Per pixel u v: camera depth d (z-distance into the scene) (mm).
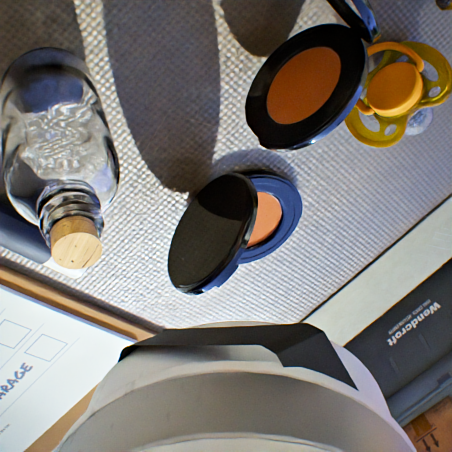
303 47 283
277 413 102
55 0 253
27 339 355
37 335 355
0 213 293
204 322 398
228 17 280
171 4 269
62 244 197
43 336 357
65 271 320
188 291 297
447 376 1717
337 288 415
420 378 1779
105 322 368
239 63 296
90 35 267
